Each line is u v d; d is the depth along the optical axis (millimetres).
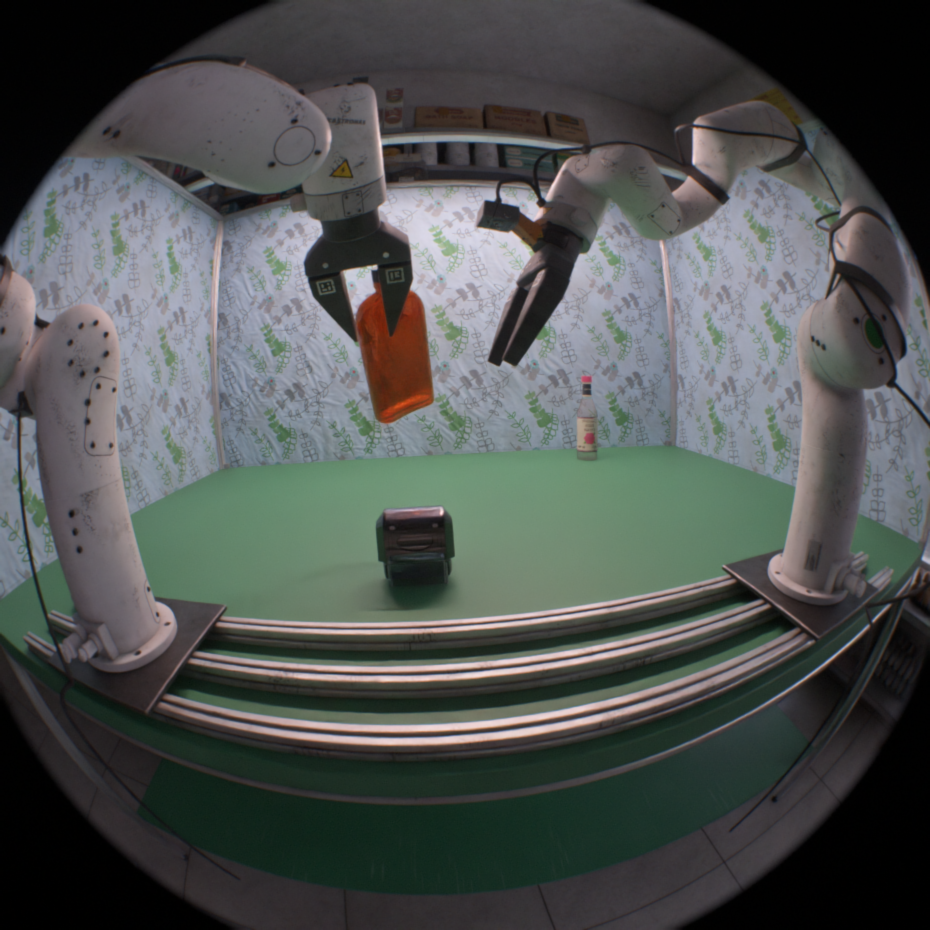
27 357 172
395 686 266
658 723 214
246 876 396
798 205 463
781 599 283
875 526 409
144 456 797
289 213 1071
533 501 764
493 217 365
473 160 1440
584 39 911
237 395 1205
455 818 564
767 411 818
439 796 203
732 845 375
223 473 1163
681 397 1262
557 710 249
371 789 198
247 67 98
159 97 67
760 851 281
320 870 389
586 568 475
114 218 483
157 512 745
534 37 983
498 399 1273
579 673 277
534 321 367
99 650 198
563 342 1243
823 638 228
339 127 201
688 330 1150
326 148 179
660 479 875
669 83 1117
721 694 220
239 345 1167
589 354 1257
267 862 371
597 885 430
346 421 1255
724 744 604
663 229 354
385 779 195
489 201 359
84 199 332
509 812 572
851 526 235
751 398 881
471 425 1286
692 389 1186
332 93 172
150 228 654
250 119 122
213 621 317
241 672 258
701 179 300
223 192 1341
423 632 331
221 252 1077
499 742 206
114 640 215
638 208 334
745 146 207
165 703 202
